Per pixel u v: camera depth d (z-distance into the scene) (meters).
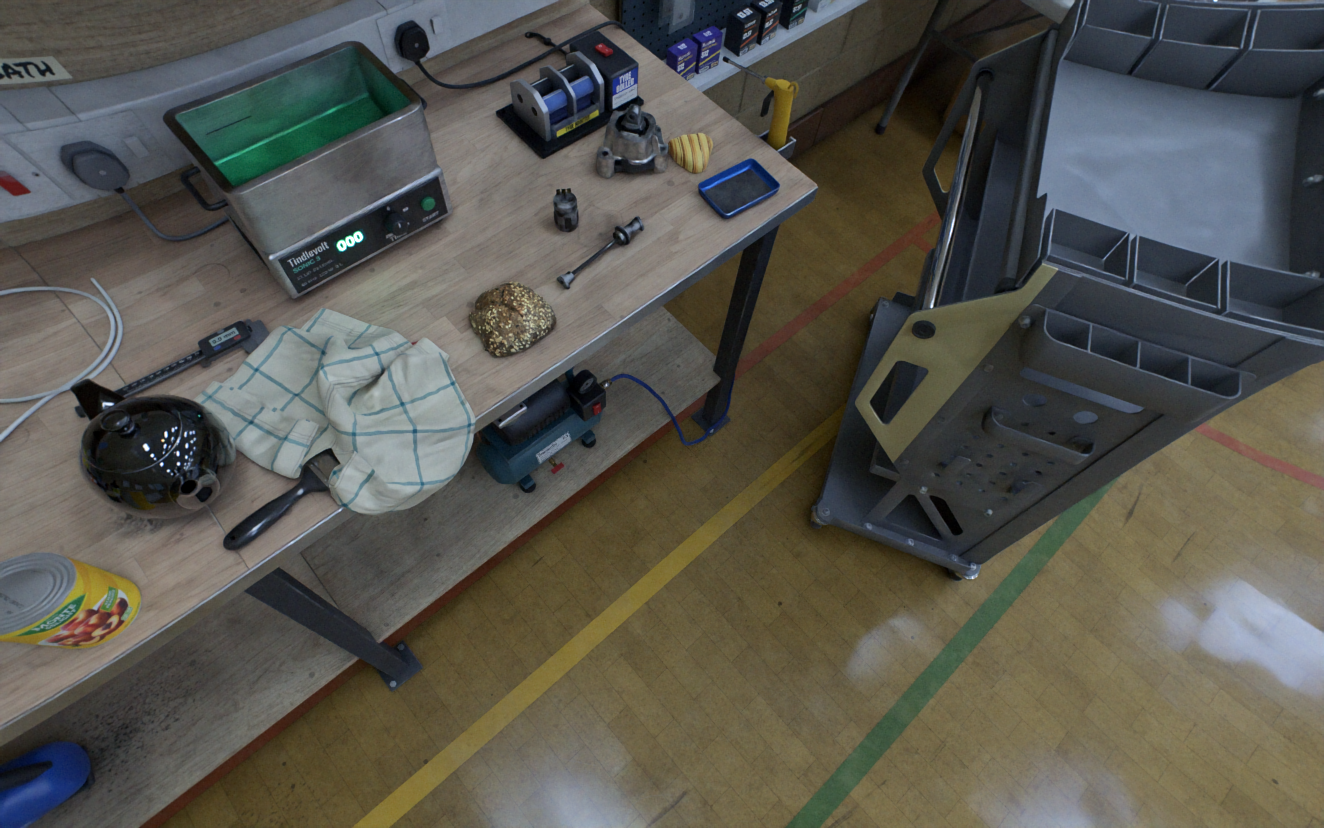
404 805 1.468
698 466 1.880
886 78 2.505
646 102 1.252
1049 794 1.571
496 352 0.976
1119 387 0.970
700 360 1.741
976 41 2.842
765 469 1.890
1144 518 1.907
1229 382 0.951
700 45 1.546
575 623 1.667
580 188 1.146
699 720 1.589
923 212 2.376
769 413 1.972
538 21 1.317
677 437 1.915
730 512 1.824
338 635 1.214
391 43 1.093
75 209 1.014
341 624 1.192
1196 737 1.656
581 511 1.796
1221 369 0.947
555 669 1.615
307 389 0.938
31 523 0.835
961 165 1.244
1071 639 1.738
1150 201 1.069
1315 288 0.944
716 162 1.196
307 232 0.925
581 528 1.775
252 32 1.000
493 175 1.144
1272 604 1.822
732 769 1.548
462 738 1.535
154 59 0.953
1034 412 1.164
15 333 0.947
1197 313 0.898
